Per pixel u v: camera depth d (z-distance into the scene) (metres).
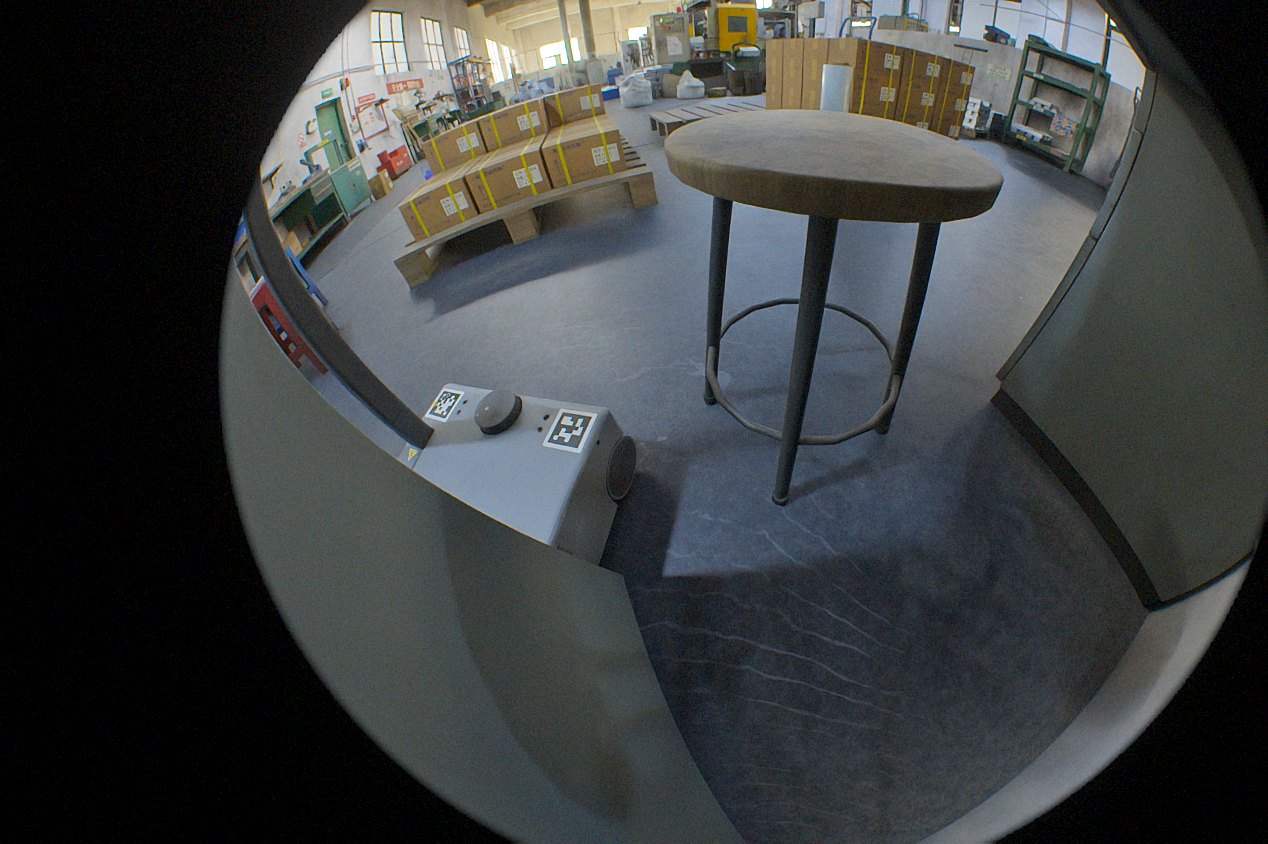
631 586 0.417
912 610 0.387
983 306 0.821
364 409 0.602
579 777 0.104
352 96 2.100
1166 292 0.251
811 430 0.586
